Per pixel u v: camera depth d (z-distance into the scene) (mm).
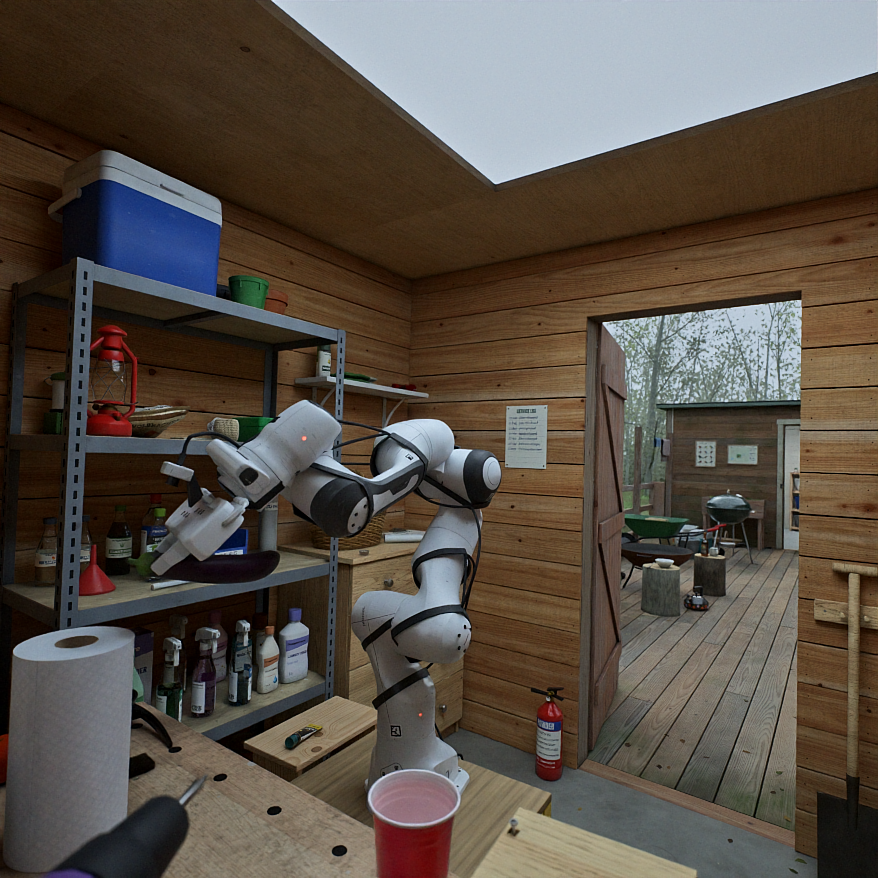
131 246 1526
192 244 1678
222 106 1556
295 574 1898
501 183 2002
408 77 1458
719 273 2172
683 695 3240
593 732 2585
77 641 699
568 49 1341
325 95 1495
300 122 1621
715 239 2185
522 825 494
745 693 3294
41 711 617
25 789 616
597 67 1400
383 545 2425
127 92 1507
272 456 792
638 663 3729
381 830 545
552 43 1323
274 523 2151
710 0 1187
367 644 1061
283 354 2371
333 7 1236
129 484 1859
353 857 650
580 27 1272
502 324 2726
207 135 1703
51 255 1672
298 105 1542
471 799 1079
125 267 1514
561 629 2489
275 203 2160
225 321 1928
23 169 1613
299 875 620
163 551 780
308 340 2188
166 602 1534
